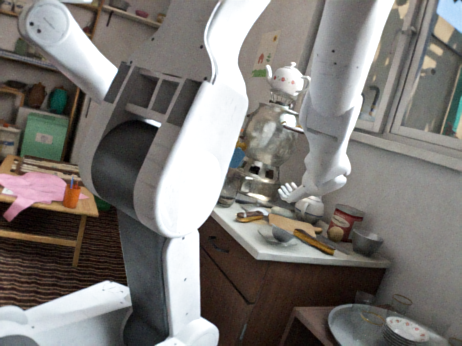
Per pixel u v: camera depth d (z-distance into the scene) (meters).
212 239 1.159
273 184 1.478
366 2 0.488
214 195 0.619
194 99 0.512
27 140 3.109
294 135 1.457
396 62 1.318
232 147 0.615
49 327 0.627
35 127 3.112
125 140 0.565
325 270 1.004
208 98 0.525
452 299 0.929
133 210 0.548
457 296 0.918
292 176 1.685
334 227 1.155
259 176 1.458
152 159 0.519
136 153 0.541
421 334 0.804
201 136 0.541
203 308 1.124
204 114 0.530
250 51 2.293
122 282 1.736
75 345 0.689
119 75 0.614
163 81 0.572
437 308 0.962
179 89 0.528
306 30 1.800
